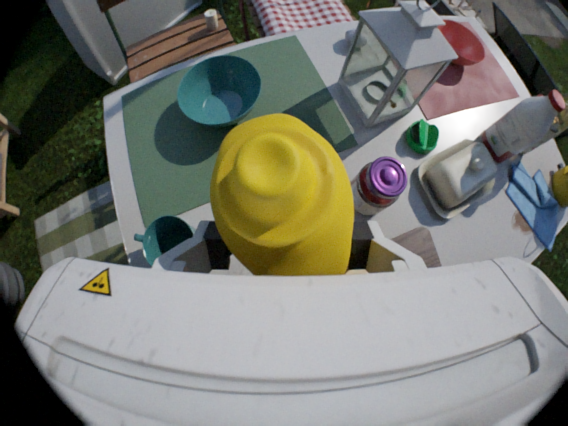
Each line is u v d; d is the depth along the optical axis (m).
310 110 0.526
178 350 0.060
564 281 1.246
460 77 0.610
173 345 0.061
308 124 0.518
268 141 0.074
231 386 0.055
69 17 0.735
